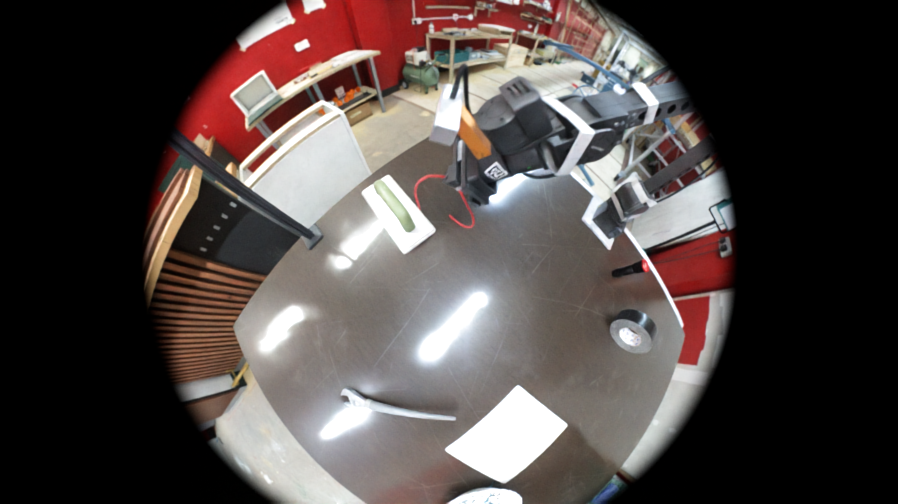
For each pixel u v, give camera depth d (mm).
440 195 467
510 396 322
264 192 544
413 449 282
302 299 385
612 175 1597
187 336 357
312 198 801
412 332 370
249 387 887
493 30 1511
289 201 691
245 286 688
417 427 302
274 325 360
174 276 254
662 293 377
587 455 237
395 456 273
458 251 422
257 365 319
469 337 367
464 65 111
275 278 398
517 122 135
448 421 308
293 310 375
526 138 154
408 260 416
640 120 99
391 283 400
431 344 363
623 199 308
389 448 280
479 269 410
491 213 452
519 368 343
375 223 444
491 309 384
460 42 1851
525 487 223
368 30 995
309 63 997
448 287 399
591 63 641
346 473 240
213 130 683
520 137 151
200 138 562
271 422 808
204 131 600
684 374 304
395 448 281
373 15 849
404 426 302
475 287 398
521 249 424
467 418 310
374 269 409
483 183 228
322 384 324
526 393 322
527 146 161
